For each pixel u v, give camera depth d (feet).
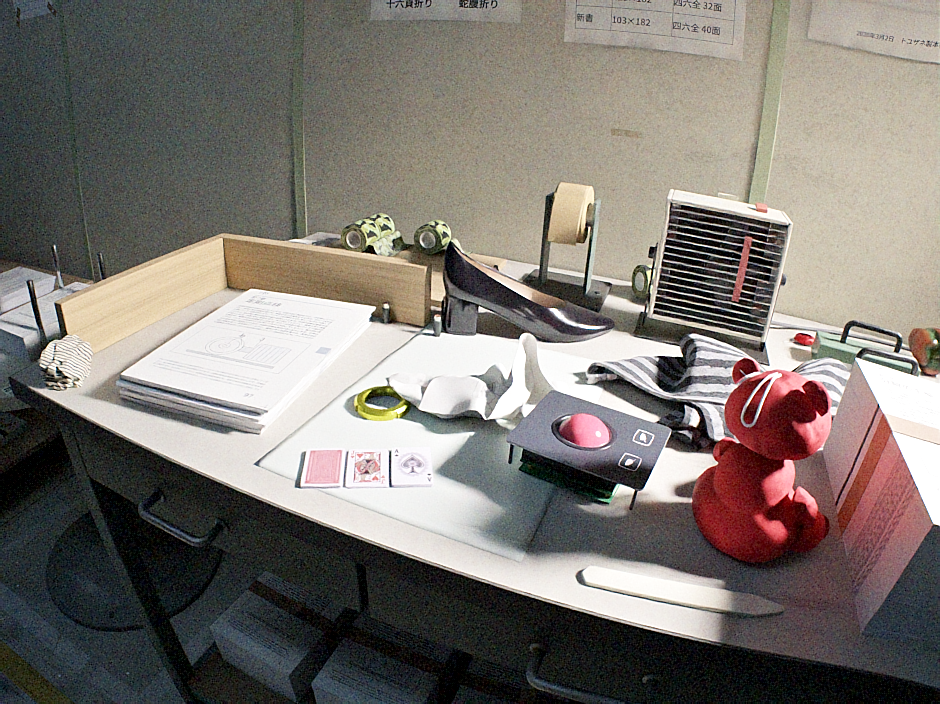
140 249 4.899
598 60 2.882
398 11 3.151
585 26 2.818
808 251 2.858
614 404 2.075
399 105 3.426
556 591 1.296
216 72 3.805
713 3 2.501
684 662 1.196
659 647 1.203
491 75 3.140
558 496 1.610
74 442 2.200
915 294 2.669
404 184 3.647
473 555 1.395
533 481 1.665
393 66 3.327
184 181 4.351
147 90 4.117
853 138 2.503
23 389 1.967
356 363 2.268
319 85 3.561
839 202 2.675
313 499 1.546
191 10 3.649
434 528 1.474
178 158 4.278
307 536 1.510
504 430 1.897
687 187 2.997
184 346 2.063
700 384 2.023
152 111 4.186
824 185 2.676
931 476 1.090
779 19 2.399
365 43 3.321
